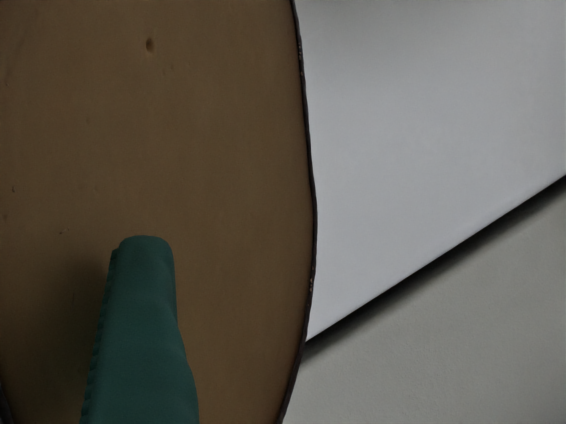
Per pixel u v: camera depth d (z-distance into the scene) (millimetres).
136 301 163
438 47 389
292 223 261
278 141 255
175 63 214
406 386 395
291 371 259
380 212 385
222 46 231
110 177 193
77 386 183
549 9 407
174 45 214
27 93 173
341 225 379
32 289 173
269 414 248
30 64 173
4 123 168
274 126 253
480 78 397
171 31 213
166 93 211
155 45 207
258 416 243
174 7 214
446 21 390
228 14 234
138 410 139
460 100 394
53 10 179
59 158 180
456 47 392
